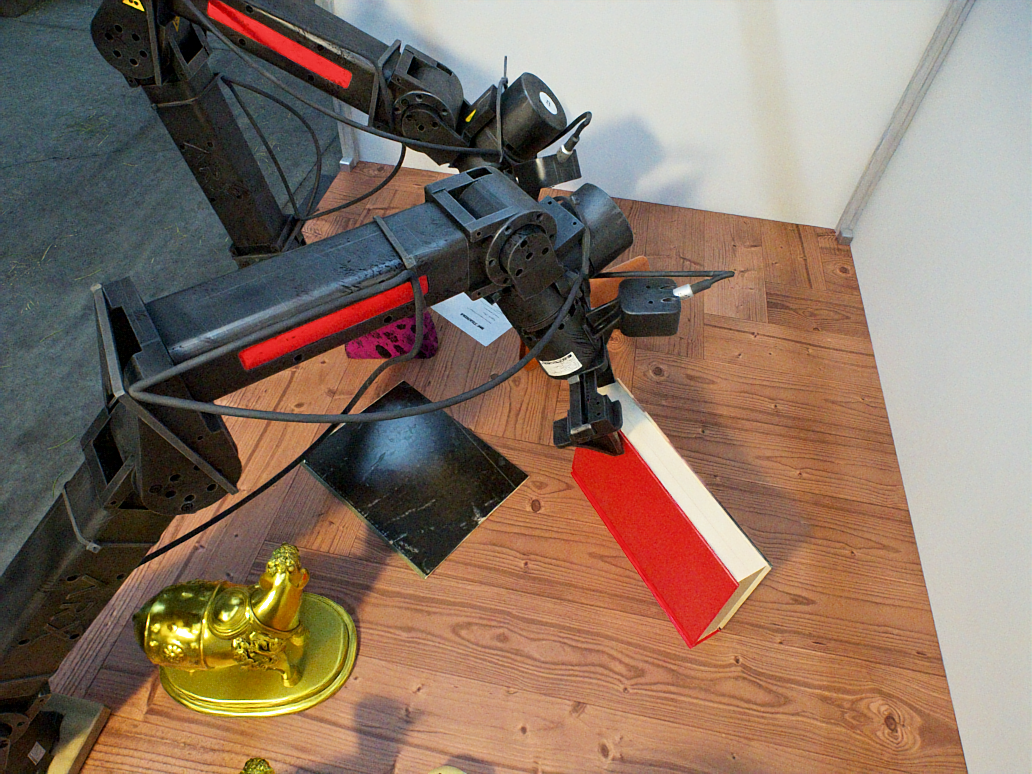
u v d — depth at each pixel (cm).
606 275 54.1
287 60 56.6
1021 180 63.3
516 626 63.1
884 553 69.6
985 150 70.3
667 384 83.5
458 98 61.2
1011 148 65.7
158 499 37.8
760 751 57.0
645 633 63.2
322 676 57.6
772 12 84.5
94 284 36.4
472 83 99.2
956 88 78.7
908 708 59.8
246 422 77.1
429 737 56.7
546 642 62.2
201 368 35.5
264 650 50.6
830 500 73.5
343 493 71.1
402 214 42.2
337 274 38.3
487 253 42.4
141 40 54.6
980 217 69.1
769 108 93.7
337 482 71.9
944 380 70.5
